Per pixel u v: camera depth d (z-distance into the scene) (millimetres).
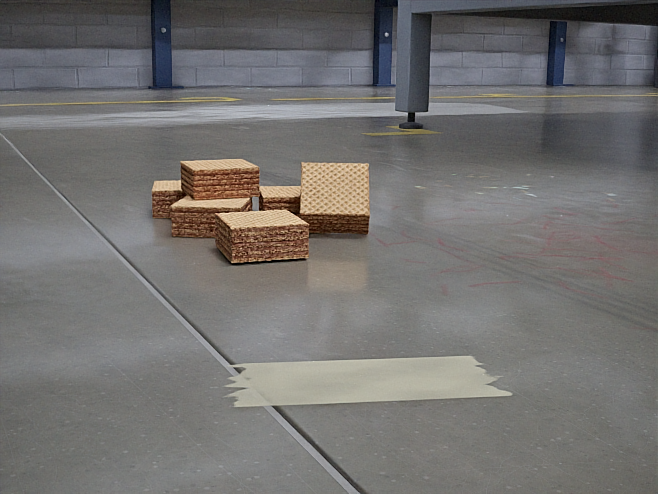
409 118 1491
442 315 440
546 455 287
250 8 3080
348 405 327
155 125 1500
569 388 345
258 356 377
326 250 579
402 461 282
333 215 614
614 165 1045
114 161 1018
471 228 657
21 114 1728
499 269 534
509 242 610
